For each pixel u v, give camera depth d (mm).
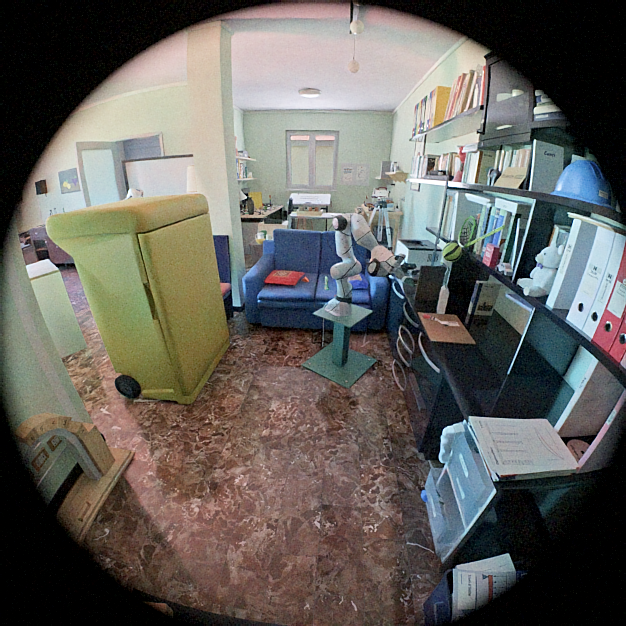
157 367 1819
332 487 1433
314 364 2354
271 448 1640
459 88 1714
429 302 1875
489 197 1468
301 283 2858
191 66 2105
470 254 1573
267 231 3856
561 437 874
